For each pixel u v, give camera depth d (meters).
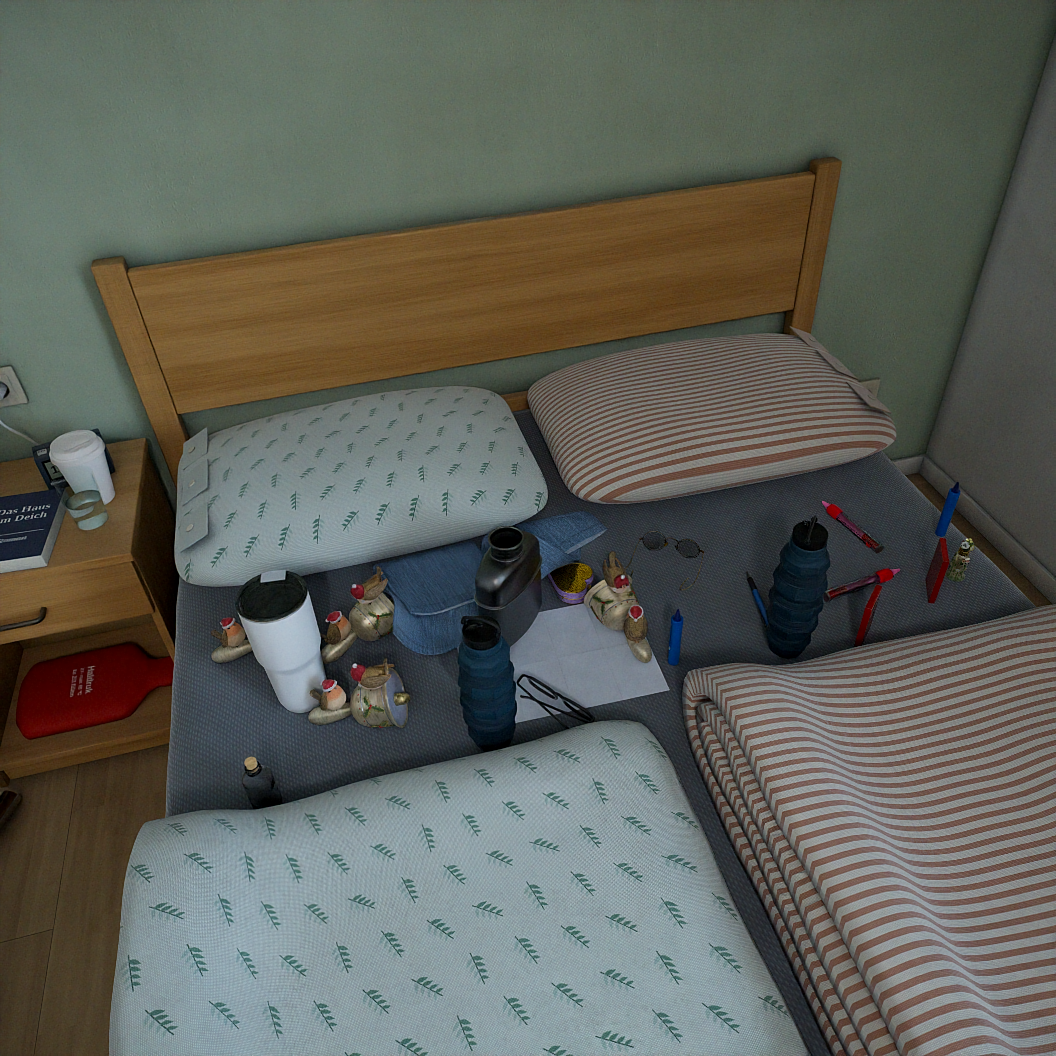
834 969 0.886
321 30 1.446
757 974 0.922
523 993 0.904
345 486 1.495
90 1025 1.457
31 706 1.832
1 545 1.495
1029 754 1.091
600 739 1.134
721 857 1.112
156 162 1.506
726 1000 0.892
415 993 0.909
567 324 1.856
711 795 1.165
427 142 1.598
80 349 1.674
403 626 1.377
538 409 1.757
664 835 1.032
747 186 1.763
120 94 1.431
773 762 1.020
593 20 1.541
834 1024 0.906
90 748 1.814
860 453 1.634
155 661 1.927
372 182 1.618
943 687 1.173
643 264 1.813
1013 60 1.788
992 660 1.203
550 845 1.028
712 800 1.164
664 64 1.618
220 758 1.258
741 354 1.755
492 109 1.591
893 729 1.129
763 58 1.657
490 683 1.135
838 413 1.637
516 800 1.072
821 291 2.023
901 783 1.068
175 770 1.271
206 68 1.438
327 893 0.994
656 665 1.355
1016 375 2.059
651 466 1.563
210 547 1.450
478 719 1.180
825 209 1.838
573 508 1.655
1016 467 2.118
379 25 1.463
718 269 1.865
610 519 1.626
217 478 1.542
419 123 1.575
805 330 2.022
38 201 1.498
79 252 1.565
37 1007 1.483
